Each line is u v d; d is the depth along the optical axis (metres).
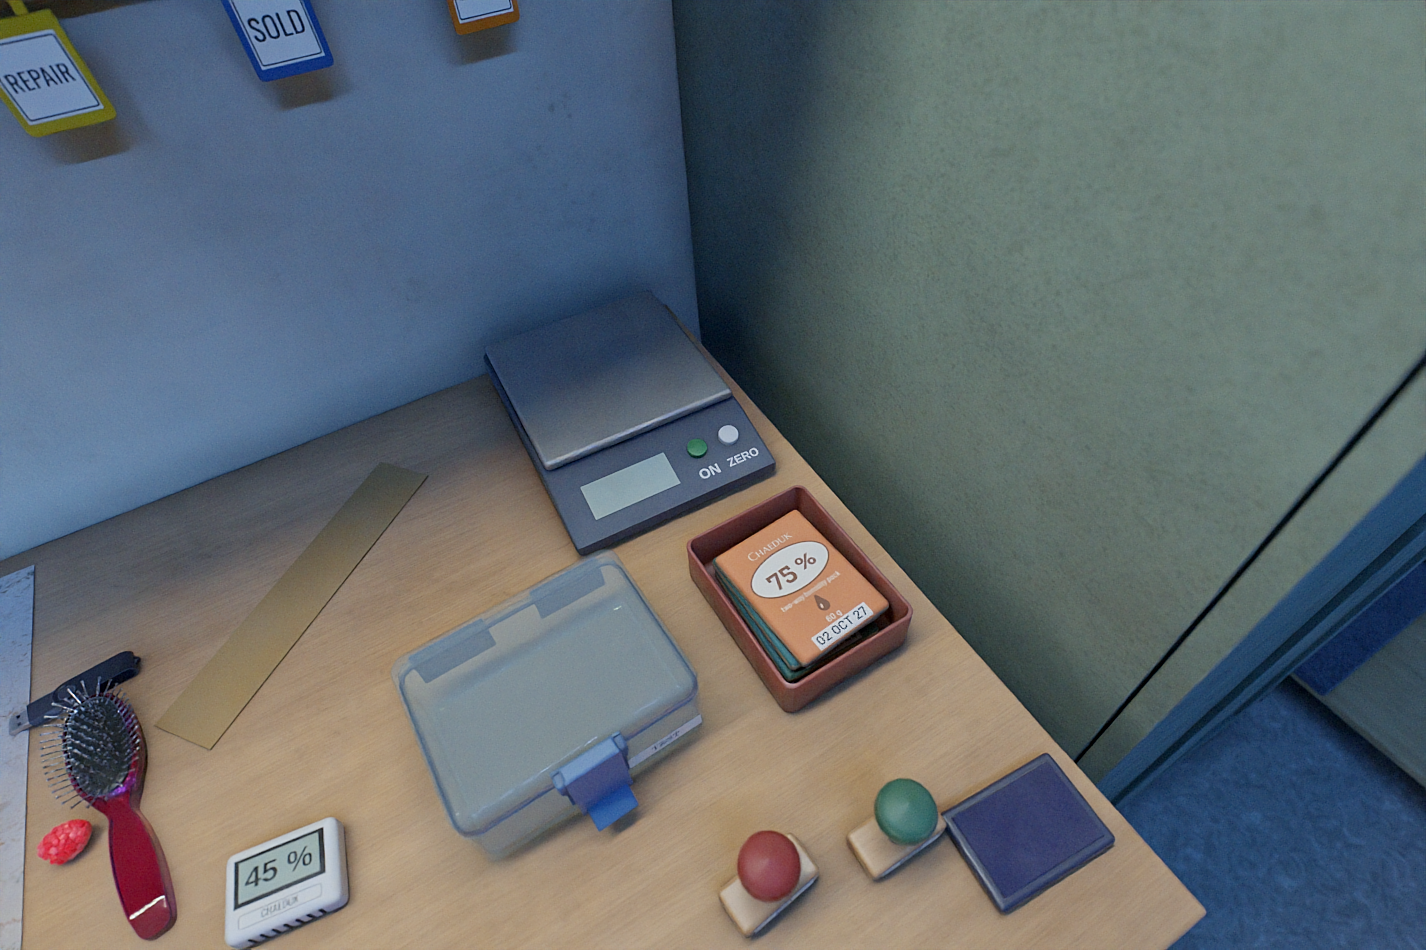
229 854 0.438
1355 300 0.254
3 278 0.473
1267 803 1.237
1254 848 1.195
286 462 0.639
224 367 0.580
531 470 0.623
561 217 0.644
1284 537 0.315
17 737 0.488
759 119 0.533
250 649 0.523
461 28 0.481
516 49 0.540
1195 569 0.360
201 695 0.502
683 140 0.657
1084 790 0.443
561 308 0.705
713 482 0.582
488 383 0.694
